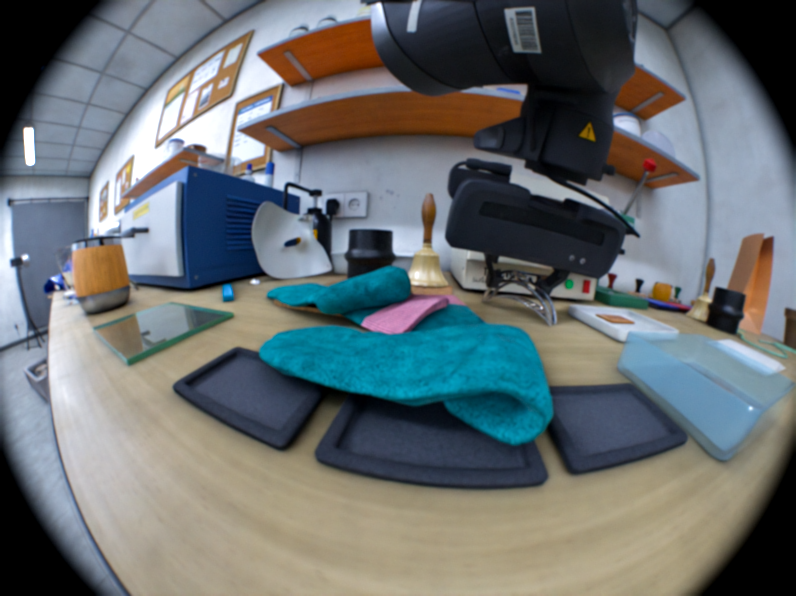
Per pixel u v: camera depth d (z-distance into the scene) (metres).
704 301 0.195
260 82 0.538
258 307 0.207
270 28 0.437
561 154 0.111
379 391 0.071
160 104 0.597
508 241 0.188
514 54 0.057
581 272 0.182
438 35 0.066
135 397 0.051
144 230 0.216
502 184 0.158
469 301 0.279
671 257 0.456
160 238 0.222
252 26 0.427
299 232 0.397
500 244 0.192
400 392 0.067
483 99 0.333
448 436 0.069
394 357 0.090
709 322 0.164
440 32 0.063
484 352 0.076
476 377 0.061
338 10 0.399
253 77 0.531
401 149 0.568
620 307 0.292
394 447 0.064
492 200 0.169
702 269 0.408
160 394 0.061
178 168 0.563
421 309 0.165
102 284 0.118
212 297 0.234
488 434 0.062
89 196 1.085
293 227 0.394
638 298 0.290
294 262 0.411
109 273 0.127
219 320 0.154
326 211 0.609
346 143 0.583
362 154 0.587
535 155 0.122
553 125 0.103
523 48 0.051
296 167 0.622
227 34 0.437
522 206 0.164
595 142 0.093
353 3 0.381
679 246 0.432
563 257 0.179
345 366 0.083
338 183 0.622
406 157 0.572
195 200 0.228
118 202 0.868
